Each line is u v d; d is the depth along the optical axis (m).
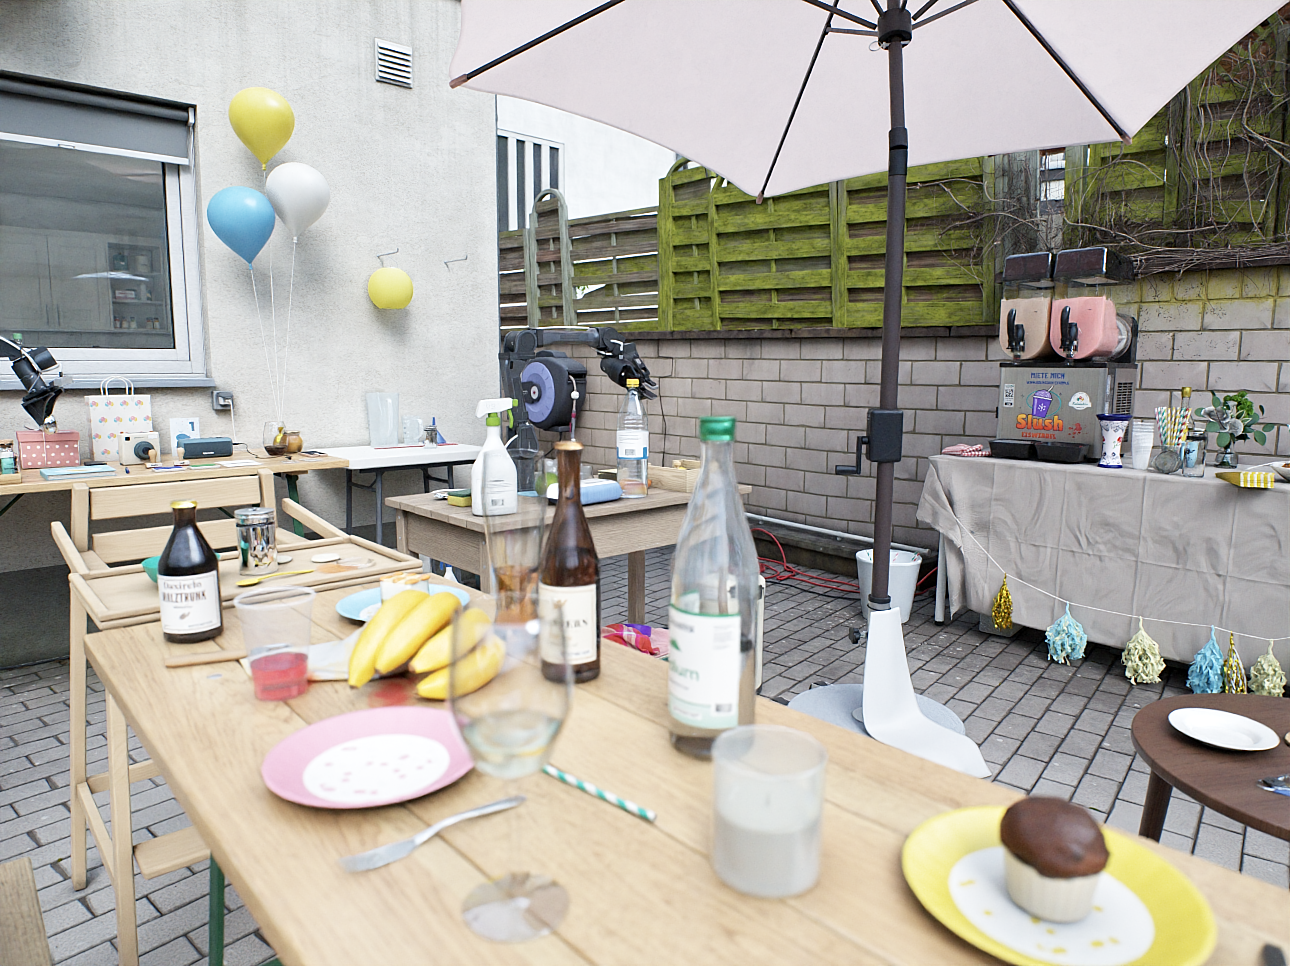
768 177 3.556
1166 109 3.352
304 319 3.539
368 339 3.746
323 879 0.529
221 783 0.652
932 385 4.212
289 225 3.196
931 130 3.178
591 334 2.303
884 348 2.242
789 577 4.295
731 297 5.320
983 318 4.057
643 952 0.465
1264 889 0.514
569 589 0.849
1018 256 3.254
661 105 3.069
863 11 2.736
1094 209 3.626
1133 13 2.519
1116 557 2.896
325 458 3.054
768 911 0.501
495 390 4.239
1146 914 0.491
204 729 0.750
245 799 0.628
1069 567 3.024
